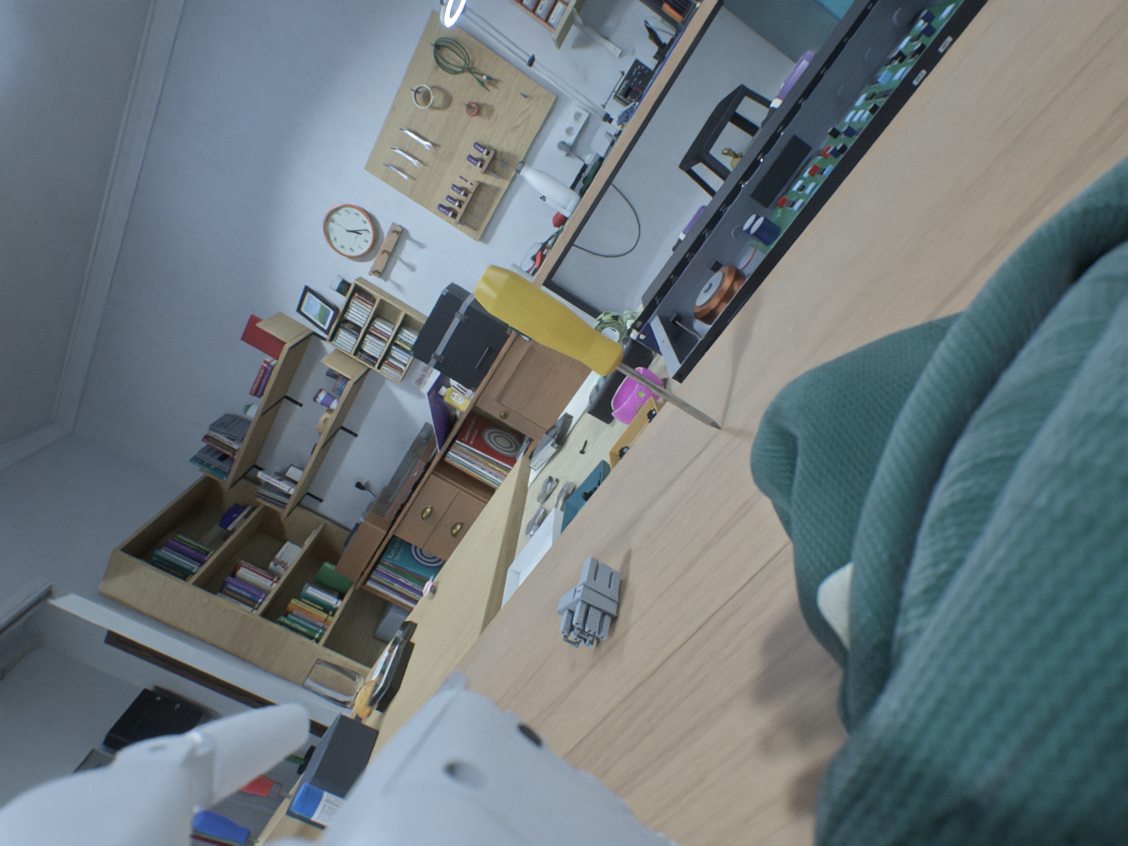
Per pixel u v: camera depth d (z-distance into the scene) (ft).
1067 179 0.765
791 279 1.369
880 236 1.112
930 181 1.058
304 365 10.028
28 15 6.269
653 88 5.880
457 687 0.377
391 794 0.221
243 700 13.982
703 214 2.532
